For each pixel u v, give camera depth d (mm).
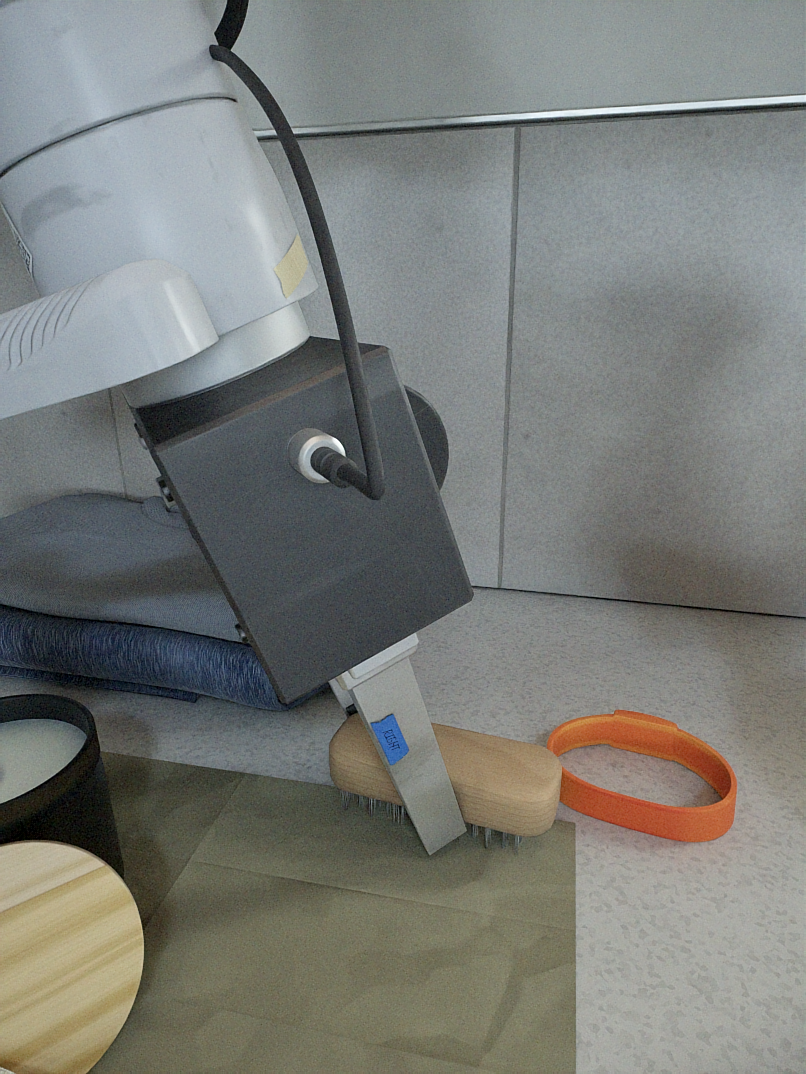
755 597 460
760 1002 219
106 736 351
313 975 229
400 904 254
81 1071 195
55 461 565
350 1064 203
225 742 345
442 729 295
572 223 411
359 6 409
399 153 421
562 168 403
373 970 230
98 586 382
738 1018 215
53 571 398
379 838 284
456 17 398
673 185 392
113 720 363
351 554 177
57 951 199
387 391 168
